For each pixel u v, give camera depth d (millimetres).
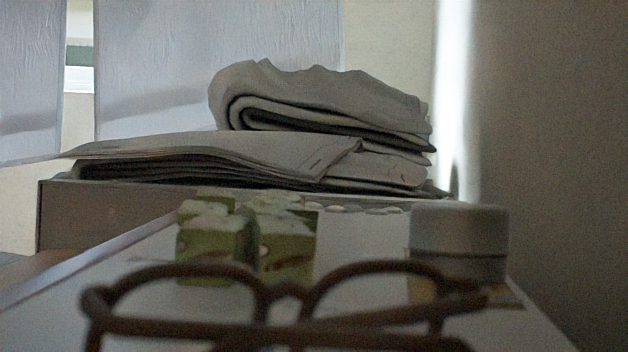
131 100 3186
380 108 2247
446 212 794
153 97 3176
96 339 398
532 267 1618
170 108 3168
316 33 3107
